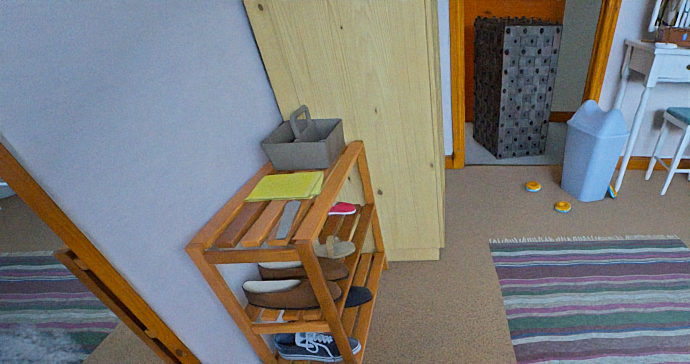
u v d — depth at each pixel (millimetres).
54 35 504
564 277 1603
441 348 1297
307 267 783
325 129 1142
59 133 513
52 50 502
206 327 836
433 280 1579
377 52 1068
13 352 436
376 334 1342
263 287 956
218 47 886
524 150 2658
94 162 567
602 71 2084
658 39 1802
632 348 1307
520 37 2112
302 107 1014
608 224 1967
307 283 922
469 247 1772
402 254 1656
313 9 981
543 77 2326
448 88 2131
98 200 574
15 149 458
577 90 3210
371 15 1000
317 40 1035
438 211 1500
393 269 1634
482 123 2743
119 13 609
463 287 1547
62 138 517
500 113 2401
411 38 1047
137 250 649
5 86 446
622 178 2440
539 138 2631
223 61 907
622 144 1931
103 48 581
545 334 1350
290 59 1066
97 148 572
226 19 918
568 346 1308
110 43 593
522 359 1262
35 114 481
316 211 839
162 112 709
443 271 1627
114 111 603
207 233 767
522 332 1355
